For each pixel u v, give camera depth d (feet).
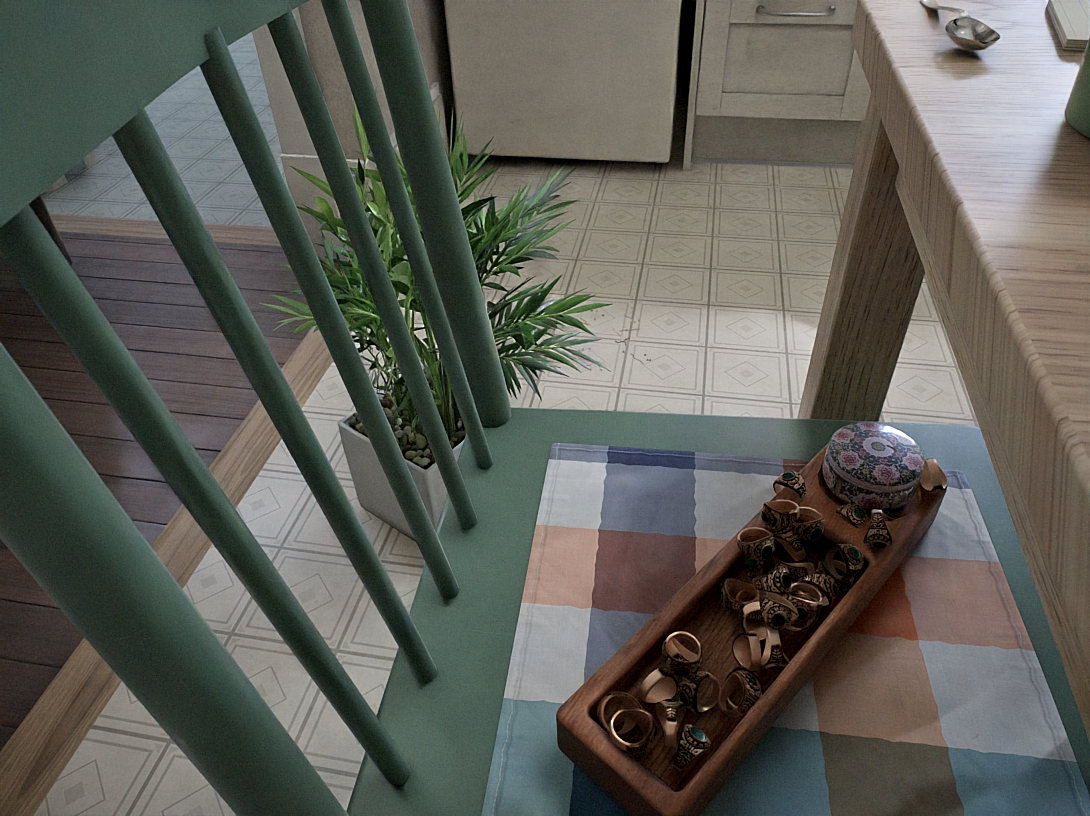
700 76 6.500
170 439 0.896
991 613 1.658
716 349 4.941
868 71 1.653
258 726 0.954
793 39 6.217
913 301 2.057
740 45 6.318
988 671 1.556
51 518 0.690
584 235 6.164
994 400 0.832
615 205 6.550
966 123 1.220
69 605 0.747
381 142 1.544
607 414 2.202
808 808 1.368
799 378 4.687
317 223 5.804
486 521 1.910
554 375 4.793
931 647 1.602
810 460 2.033
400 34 1.561
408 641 1.496
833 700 1.521
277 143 7.885
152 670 0.817
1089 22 1.539
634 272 5.702
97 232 6.490
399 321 1.549
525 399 4.625
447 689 1.570
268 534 3.883
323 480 1.227
